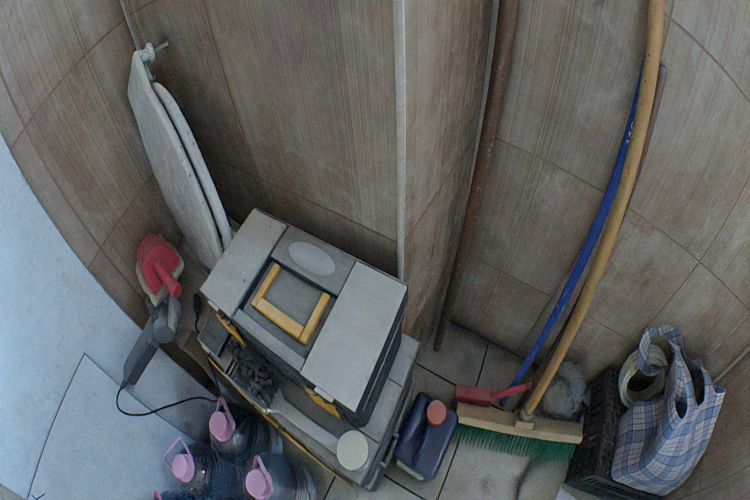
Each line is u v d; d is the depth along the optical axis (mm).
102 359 540
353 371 369
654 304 490
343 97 337
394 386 499
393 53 267
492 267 799
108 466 535
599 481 572
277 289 460
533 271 713
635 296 526
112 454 550
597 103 379
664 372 495
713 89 178
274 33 322
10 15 166
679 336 459
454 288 783
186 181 466
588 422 720
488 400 828
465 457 846
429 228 539
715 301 326
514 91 476
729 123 170
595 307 637
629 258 491
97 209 527
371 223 466
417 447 702
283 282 465
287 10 291
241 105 453
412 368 537
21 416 307
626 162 307
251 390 462
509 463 806
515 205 631
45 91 319
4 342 277
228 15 335
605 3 272
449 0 288
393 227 441
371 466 459
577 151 459
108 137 508
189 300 682
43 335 382
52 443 384
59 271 414
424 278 651
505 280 798
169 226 753
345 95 334
